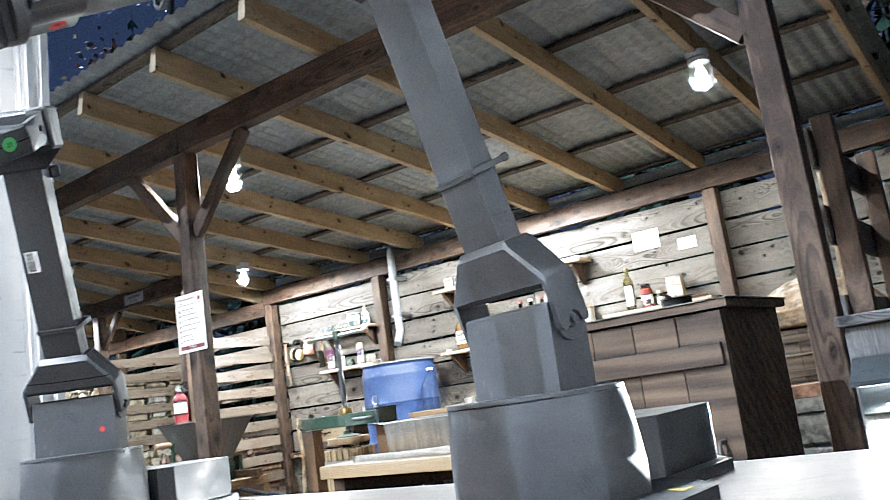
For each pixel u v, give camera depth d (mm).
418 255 6721
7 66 1362
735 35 2524
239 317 7994
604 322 1984
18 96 1343
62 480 810
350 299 7253
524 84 4363
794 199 2368
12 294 1290
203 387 3919
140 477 861
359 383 7132
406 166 5327
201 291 3959
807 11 3819
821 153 2937
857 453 634
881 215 3558
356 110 4521
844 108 4921
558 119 4867
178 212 4114
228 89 3923
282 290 7655
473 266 583
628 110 4614
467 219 583
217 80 3880
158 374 8148
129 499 842
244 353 8049
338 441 3923
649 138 4822
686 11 2623
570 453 509
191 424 4236
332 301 7382
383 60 3394
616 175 5798
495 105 4617
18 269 1306
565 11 3684
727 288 5209
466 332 614
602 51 4070
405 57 584
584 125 4970
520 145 4801
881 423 1275
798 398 3854
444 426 2528
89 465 822
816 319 2312
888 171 4768
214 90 3852
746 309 1982
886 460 576
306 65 3631
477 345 601
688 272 5460
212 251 6674
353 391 7167
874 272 4782
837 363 2271
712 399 1826
